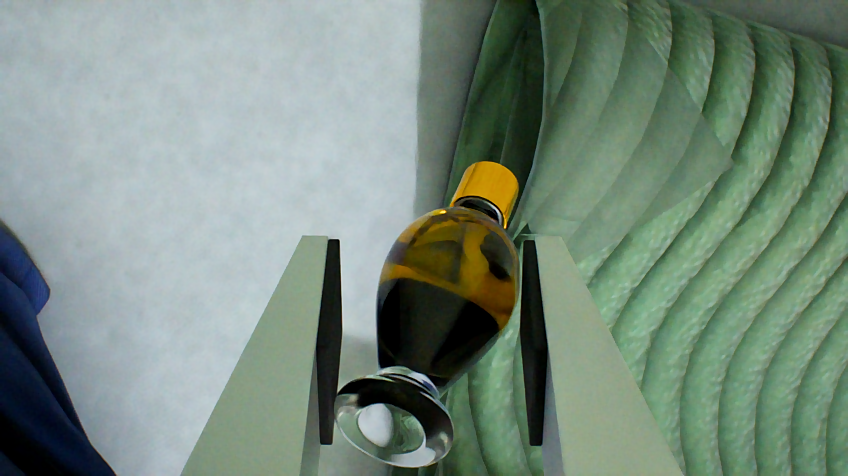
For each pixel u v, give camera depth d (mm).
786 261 610
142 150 545
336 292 245
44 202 533
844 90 624
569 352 224
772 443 654
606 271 583
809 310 630
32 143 527
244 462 201
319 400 232
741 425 644
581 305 235
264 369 220
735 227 592
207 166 556
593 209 565
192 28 544
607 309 594
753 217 594
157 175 549
